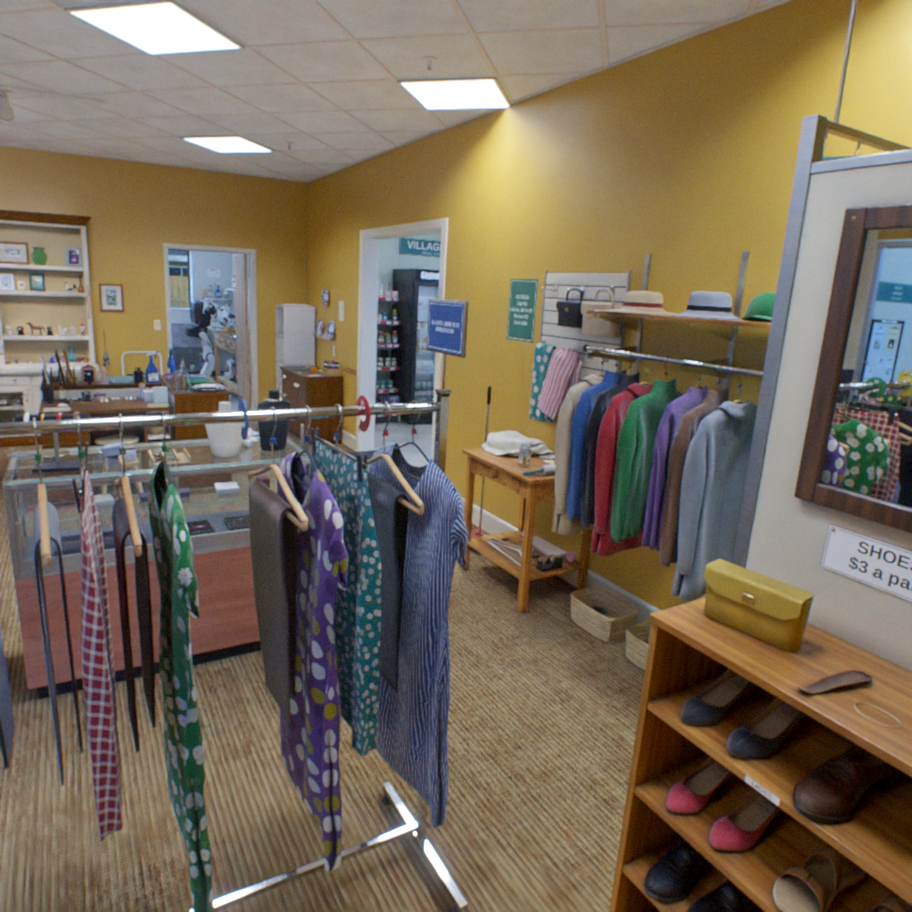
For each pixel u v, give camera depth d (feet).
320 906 5.900
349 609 5.153
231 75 12.532
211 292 37.277
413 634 5.541
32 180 20.843
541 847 6.675
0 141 19.671
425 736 5.723
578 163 11.921
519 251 13.688
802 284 4.610
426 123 15.507
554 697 9.241
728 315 8.747
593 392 9.827
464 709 8.875
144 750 7.761
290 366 25.139
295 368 24.453
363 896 6.025
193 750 4.314
